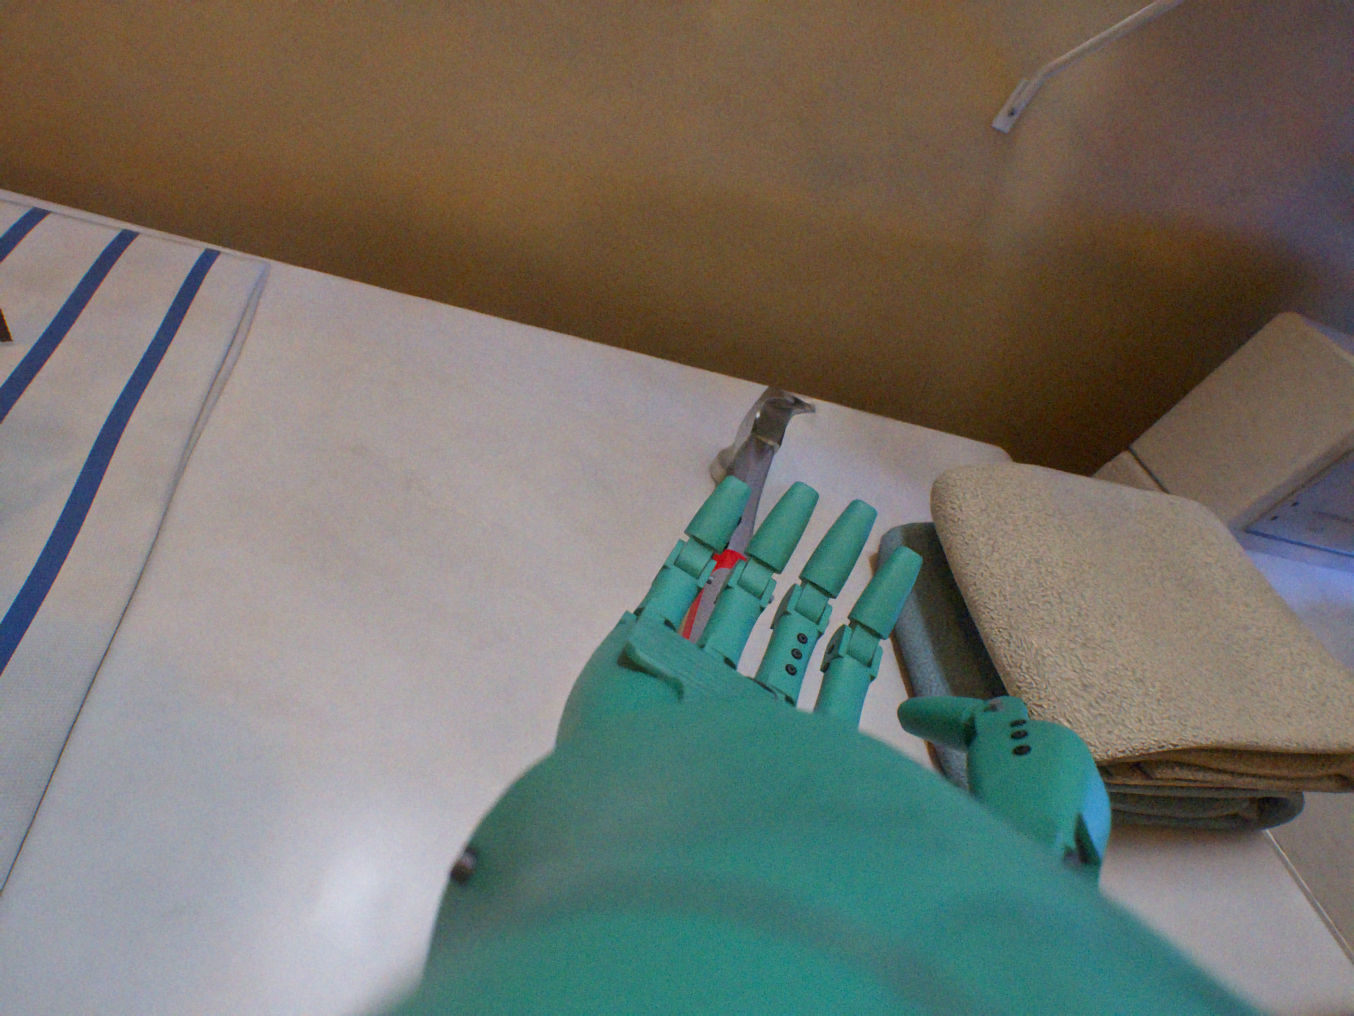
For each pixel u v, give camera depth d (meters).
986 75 0.587
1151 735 0.361
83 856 0.260
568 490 0.488
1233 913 0.458
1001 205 0.676
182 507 0.369
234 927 0.262
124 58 0.502
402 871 0.295
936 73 0.581
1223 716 0.376
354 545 0.393
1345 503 0.663
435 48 0.521
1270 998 0.424
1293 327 0.644
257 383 0.446
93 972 0.241
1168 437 0.732
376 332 0.524
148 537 0.347
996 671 0.455
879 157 0.626
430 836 0.308
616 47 0.536
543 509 0.467
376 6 0.498
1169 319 0.810
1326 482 0.634
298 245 0.614
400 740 0.331
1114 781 0.383
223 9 0.488
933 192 0.657
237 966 0.255
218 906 0.265
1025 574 0.433
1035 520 0.458
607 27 0.526
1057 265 0.735
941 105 0.600
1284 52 0.607
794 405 0.462
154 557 0.345
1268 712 0.398
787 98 0.579
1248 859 0.498
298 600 0.359
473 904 0.077
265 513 0.385
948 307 0.756
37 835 0.259
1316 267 0.783
